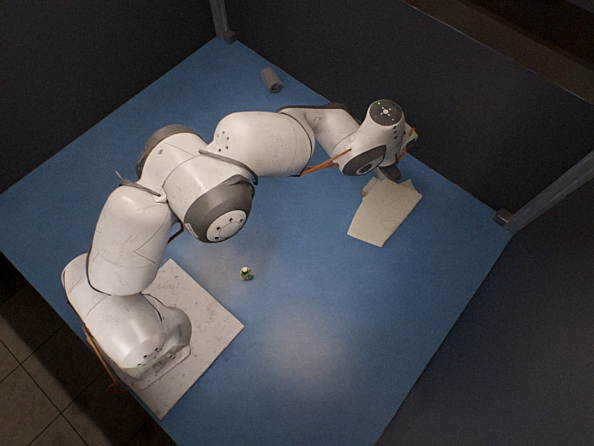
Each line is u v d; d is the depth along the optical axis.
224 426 0.959
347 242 1.175
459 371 0.777
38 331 1.755
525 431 0.443
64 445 1.570
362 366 1.026
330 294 1.106
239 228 0.586
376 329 1.068
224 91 1.415
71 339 1.744
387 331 1.066
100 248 0.573
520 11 0.177
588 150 0.883
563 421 0.397
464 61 0.932
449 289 1.121
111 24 1.160
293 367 1.021
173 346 0.948
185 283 1.097
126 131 1.329
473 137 1.081
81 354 1.718
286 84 1.436
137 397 0.982
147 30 1.270
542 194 1.022
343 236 1.183
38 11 0.984
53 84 1.133
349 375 1.016
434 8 0.192
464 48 0.908
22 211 1.193
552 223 0.915
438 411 0.727
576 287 0.579
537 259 0.830
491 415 0.539
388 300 1.103
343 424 0.967
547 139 0.932
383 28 1.022
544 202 1.037
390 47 1.051
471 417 0.589
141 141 1.313
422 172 1.287
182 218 0.564
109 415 1.619
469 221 1.215
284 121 0.622
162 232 0.579
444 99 1.054
